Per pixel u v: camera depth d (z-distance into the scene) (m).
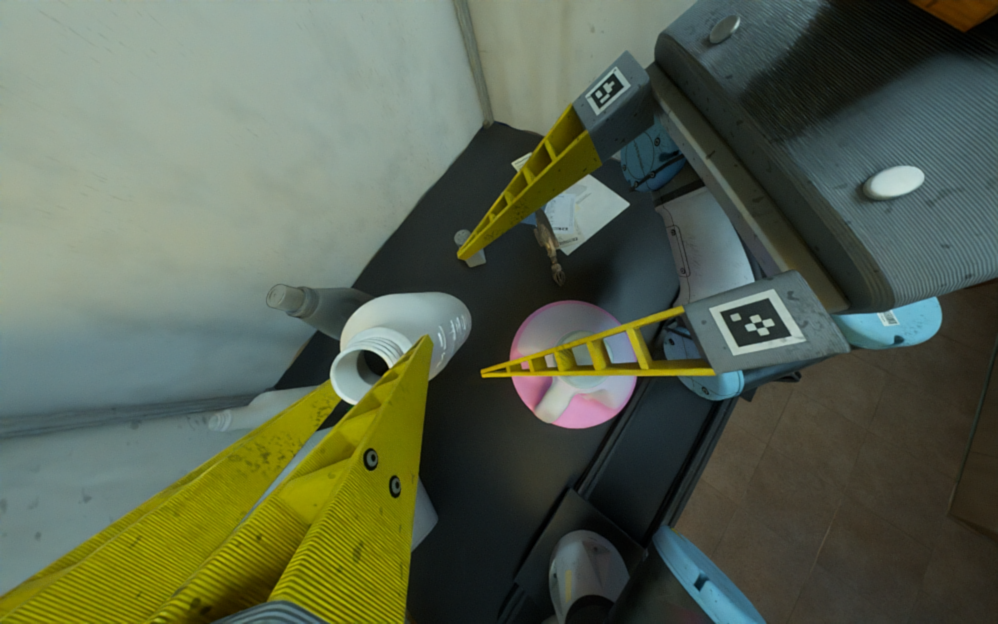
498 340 0.469
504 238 0.539
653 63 0.065
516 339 0.249
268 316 0.461
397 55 0.410
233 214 0.342
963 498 0.699
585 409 0.227
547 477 0.380
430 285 0.541
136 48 0.217
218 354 0.422
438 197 0.623
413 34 0.409
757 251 0.052
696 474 0.325
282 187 0.377
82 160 0.223
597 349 0.072
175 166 0.275
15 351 0.245
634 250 0.468
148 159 0.256
